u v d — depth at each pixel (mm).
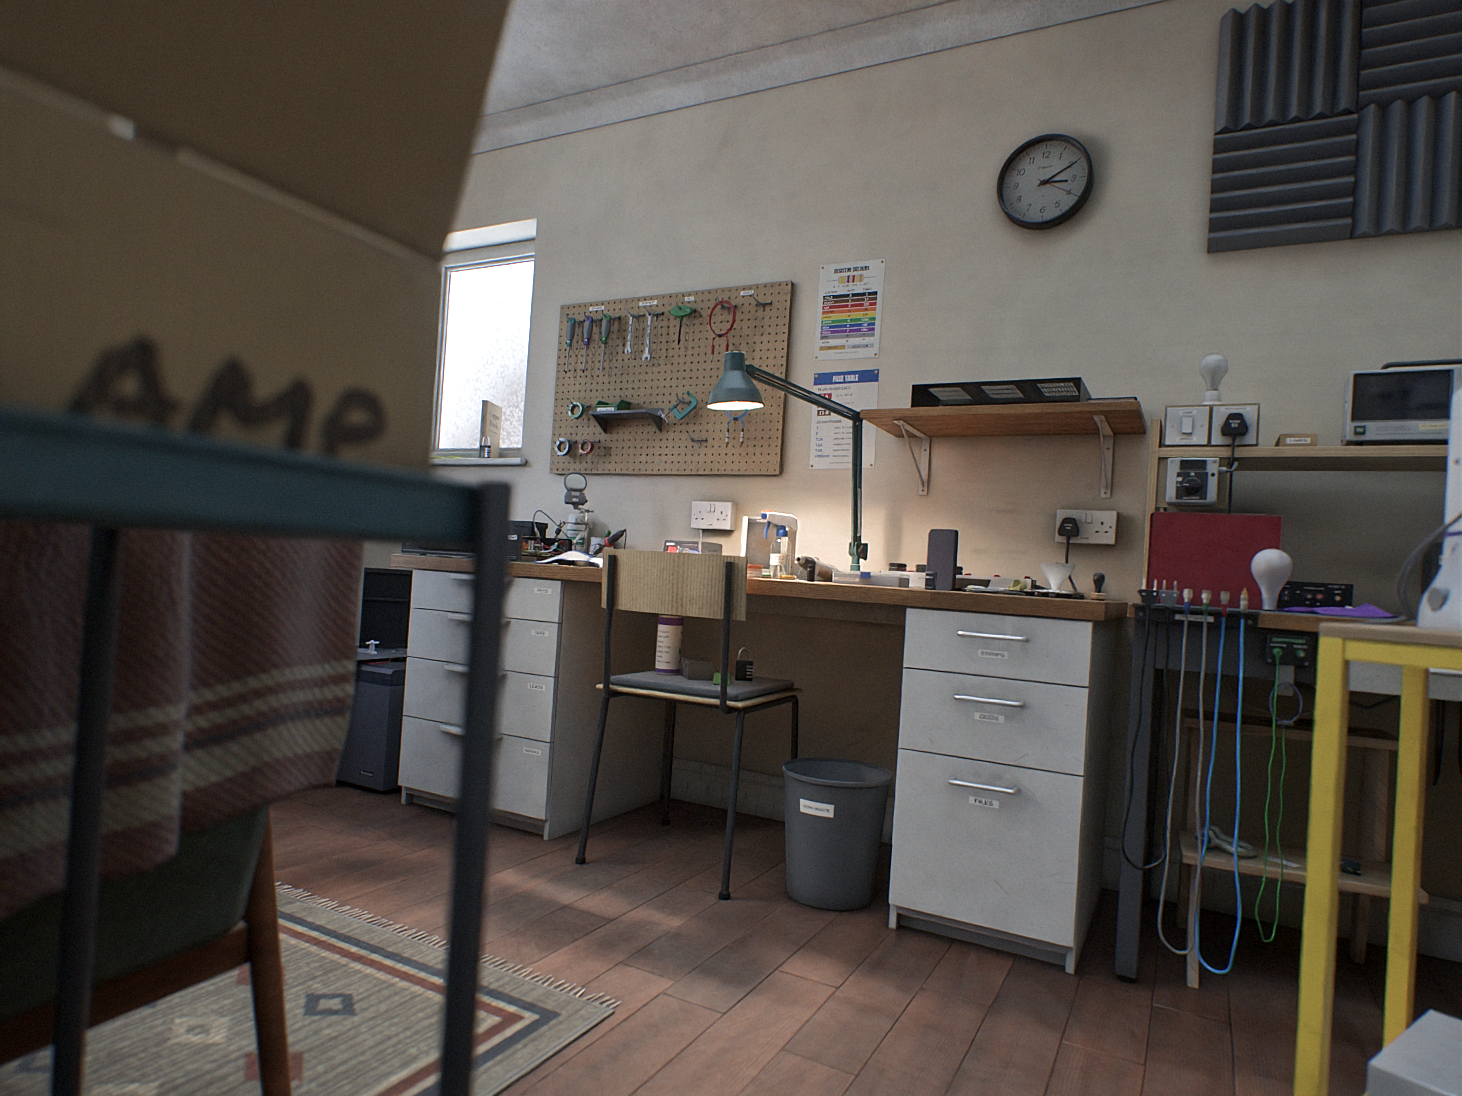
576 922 1832
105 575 683
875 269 2639
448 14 459
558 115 3204
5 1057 828
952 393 2333
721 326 2854
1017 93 2467
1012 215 2418
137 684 747
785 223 2788
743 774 2758
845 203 2695
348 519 432
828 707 2650
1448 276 1998
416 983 1519
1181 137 2267
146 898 888
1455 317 1989
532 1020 1422
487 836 499
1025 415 2138
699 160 2948
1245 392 2175
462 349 3679
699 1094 1259
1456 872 1946
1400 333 2035
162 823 762
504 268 3589
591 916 1868
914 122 2603
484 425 3366
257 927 1056
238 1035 1324
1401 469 1971
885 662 2574
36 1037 851
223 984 1473
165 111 366
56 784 708
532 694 2379
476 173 3423
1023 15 2453
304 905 1817
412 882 1995
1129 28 2337
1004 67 2487
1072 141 2353
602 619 2522
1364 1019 1624
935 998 1598
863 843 1991
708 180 2928
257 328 409
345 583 951
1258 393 2162
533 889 2000
